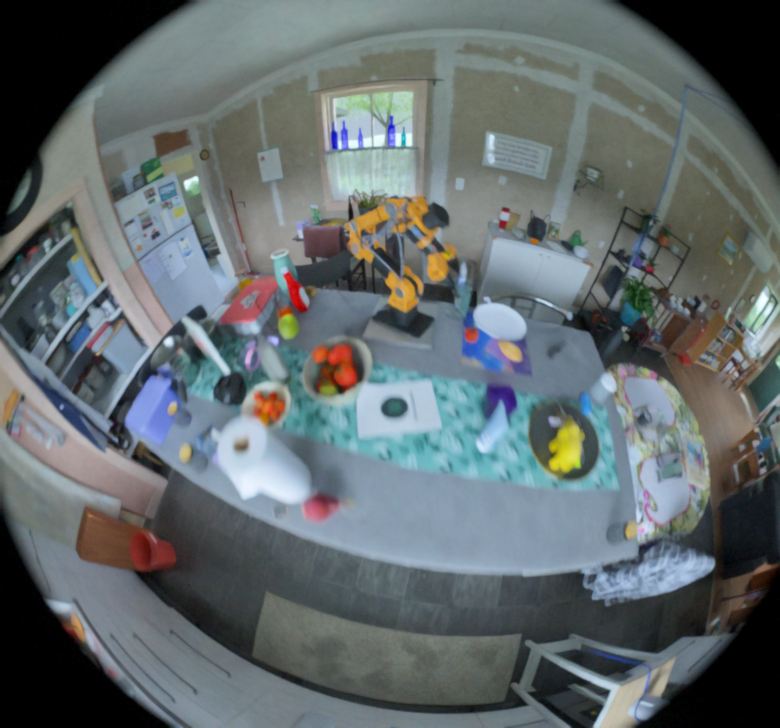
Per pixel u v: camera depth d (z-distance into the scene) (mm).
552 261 1786
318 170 1890
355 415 685
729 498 698
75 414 490
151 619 328
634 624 540
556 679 380
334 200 2196
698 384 1851
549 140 1271
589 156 1233
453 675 617
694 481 541
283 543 1120
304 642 729
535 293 2078
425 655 722
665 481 606
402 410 696
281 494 453
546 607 843
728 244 888
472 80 1020
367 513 518
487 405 709
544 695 382
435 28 608
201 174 1625
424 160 1716
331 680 572
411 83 1123
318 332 901
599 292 2247
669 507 530
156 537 911
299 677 550
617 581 492
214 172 1779
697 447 643
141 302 952
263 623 762
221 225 2258
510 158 1516
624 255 1803
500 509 519
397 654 728
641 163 1015
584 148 1195
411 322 899
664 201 1149
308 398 716
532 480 559
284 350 841
